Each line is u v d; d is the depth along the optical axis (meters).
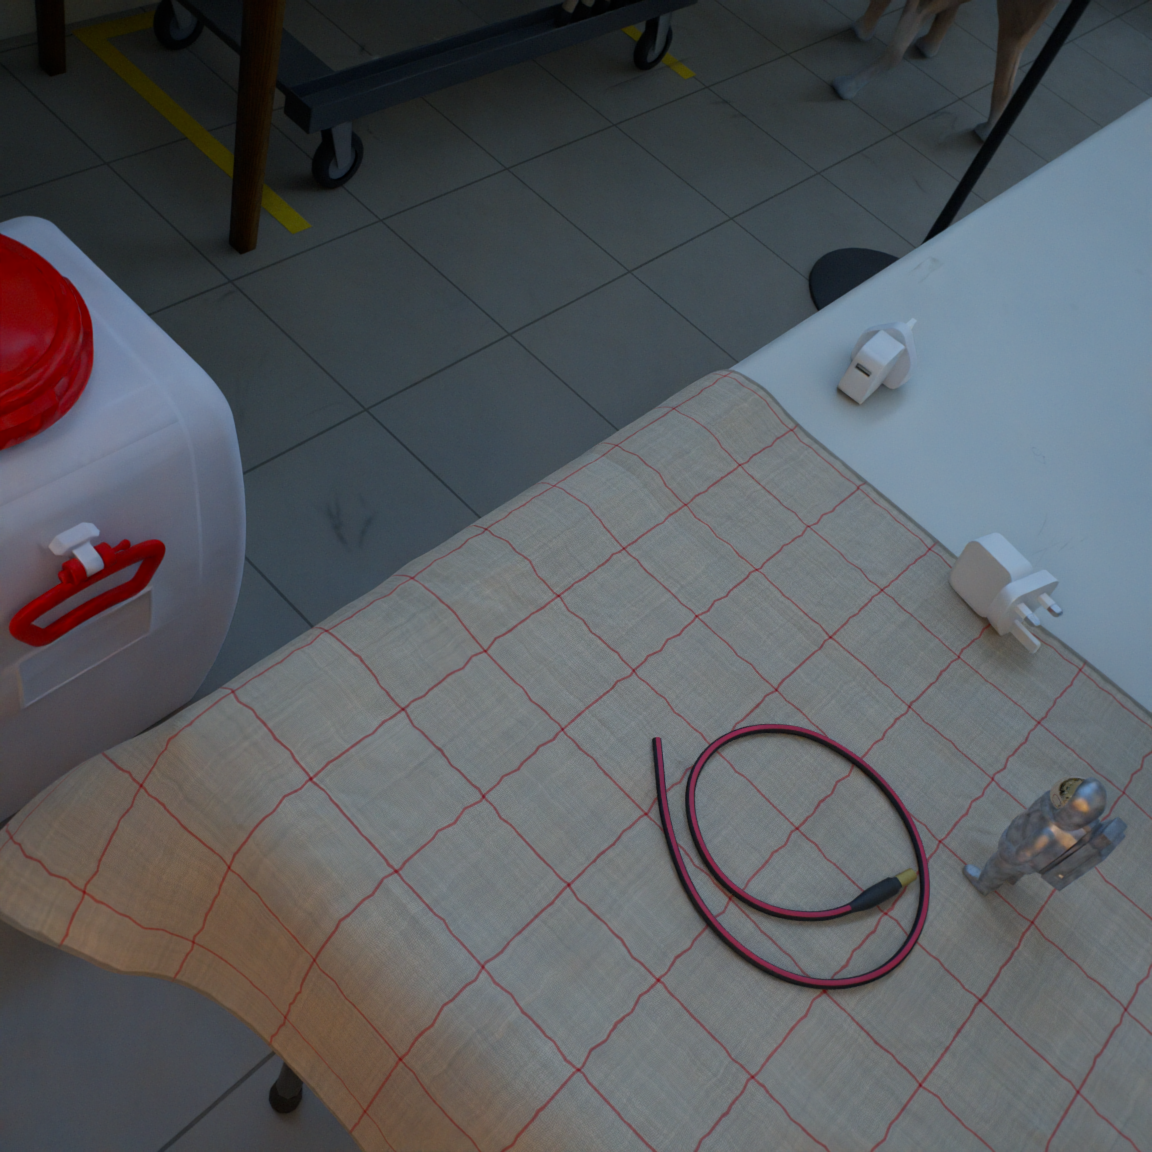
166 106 2.059
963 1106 0.603
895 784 0.706
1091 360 1.014
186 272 1.849
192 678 1.369
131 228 1.871
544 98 2.382
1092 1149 0.609
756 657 0.732
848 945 0.637
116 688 1.233
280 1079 1.164
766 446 0.842
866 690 0.741
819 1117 0.581
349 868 0.587
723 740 0.685
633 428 0.821
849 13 2.949
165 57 2.136
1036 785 0.734
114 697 1.246
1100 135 1.258
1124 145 1.257
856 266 2.306
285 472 1.680
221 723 0.612
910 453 0.882
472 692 0.665
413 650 0.664
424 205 2.094
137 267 1.828
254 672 0.639
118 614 1.132
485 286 2.015
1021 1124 0.603
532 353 1.953
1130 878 0.713
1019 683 0.778
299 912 0.584
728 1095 0.575
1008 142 2.790
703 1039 0.587
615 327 2.044
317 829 0.594
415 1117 0.577
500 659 0.682
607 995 0.587
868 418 0.892
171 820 0.603
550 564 0.726
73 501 1.010
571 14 2.201
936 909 0.665
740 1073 0.582
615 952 0.600
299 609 1.559
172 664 1.292
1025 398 0.959
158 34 2.104
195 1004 1.252
